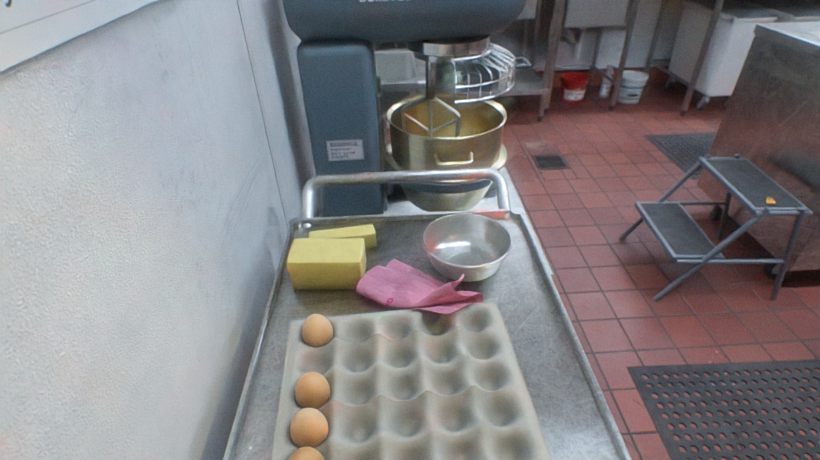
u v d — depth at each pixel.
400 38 1.041
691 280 1.998
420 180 0.941
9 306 0.312
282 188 1.077
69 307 0.369
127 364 0.443
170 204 0.542
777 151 1.874
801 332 1.749
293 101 1.241
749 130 2.018
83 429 0.378
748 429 1.434
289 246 0.839
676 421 1.462
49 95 0.358
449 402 0.554
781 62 1.833
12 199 0.319
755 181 1.805
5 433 0.304
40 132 0.347
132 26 0.479
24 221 0.328
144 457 0.463
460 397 0.553
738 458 1.367
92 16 0.397
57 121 0.365
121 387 0.431
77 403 0.372
